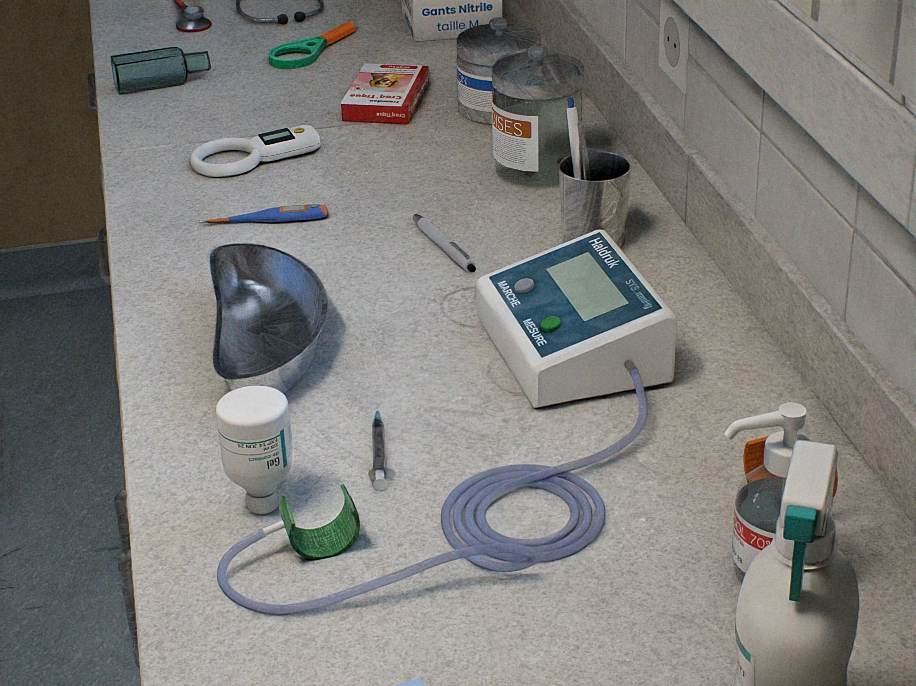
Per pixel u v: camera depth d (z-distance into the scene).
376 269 1.613
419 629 1.151
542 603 1.171
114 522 2.758
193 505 1.285
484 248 1.644
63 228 3.414
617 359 1.379
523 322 1.418
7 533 2.741
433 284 1.583
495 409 1.390
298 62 2.079
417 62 2.089
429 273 1.602
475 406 1.395
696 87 1.620
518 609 1.166
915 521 1.232
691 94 1.637
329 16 2.247
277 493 1.275
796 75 1.305
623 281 1.427
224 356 1.422
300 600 1.182
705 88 1.594
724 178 1.576
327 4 2.290
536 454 1.331
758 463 1.274
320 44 2.120
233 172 1.801
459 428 1.367
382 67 2.012
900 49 0.467
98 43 2.183
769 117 1.441
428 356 1.468
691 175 1.634
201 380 1.444
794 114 1.320
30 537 2.730
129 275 1.617
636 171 1.789
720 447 1.332
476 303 1.509
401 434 1.362
